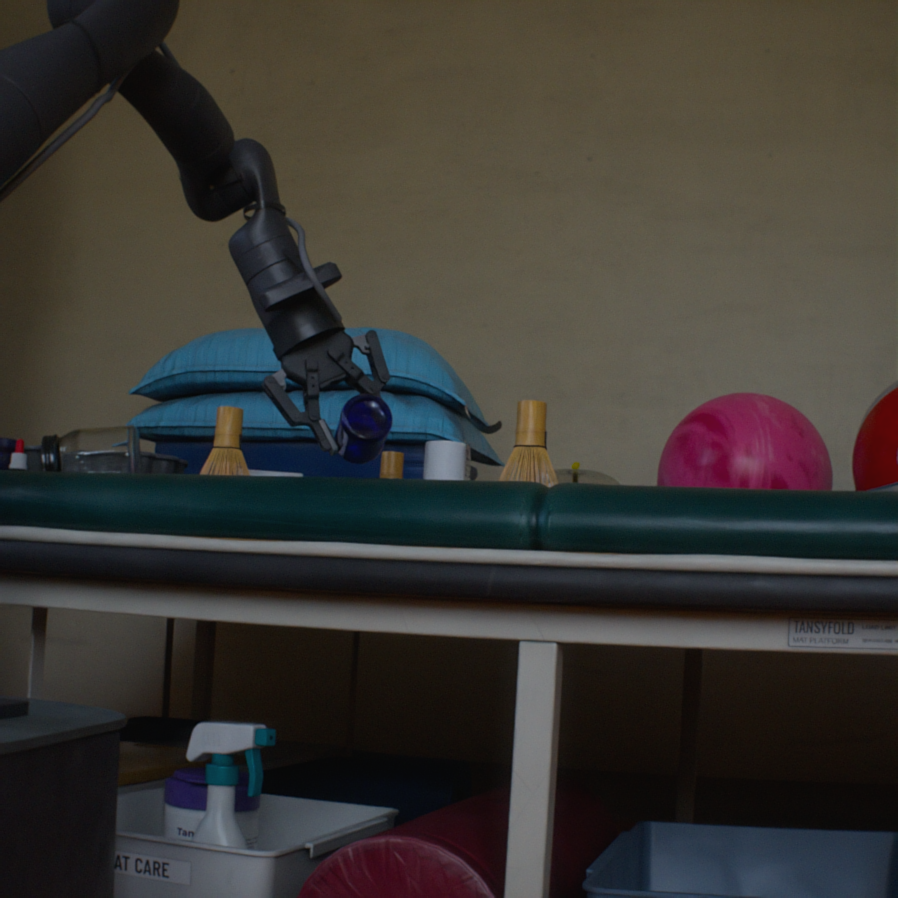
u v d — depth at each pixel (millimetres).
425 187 2997
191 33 3238
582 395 2828
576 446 2816
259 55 3171
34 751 780
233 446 1409
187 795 1396
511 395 2872
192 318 3114
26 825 765
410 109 3037
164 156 3203
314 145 3091
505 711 2776
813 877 1421
